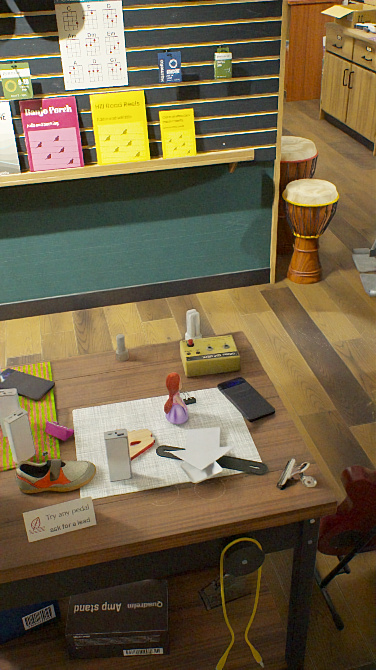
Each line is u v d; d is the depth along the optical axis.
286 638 1.513
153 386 1.514
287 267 3.610
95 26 2.618
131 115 2.814
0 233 3.005
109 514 1.200
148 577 1.254
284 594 1.913
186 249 3.263
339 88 5.521
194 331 1.624
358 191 4.508
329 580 1.880
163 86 2.817
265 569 1.986
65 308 3.270
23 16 2.546
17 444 1.281
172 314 3.233
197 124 2.923
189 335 1.621
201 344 1.570
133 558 1.216
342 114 5.538
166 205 3.115
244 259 3.368
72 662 1.563
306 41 6.284
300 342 2.996
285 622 1.839
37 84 2.687
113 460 1.234
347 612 1.859
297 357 2.898
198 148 2.982
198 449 1.314
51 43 2.618
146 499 1.228
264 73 2.870
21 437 1.282
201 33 2.725
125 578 1.241
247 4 2.706
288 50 6.306
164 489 1.247
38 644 1.603
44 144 2.778
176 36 2.709
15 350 3.011
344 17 5.380
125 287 3.286
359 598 1.895
